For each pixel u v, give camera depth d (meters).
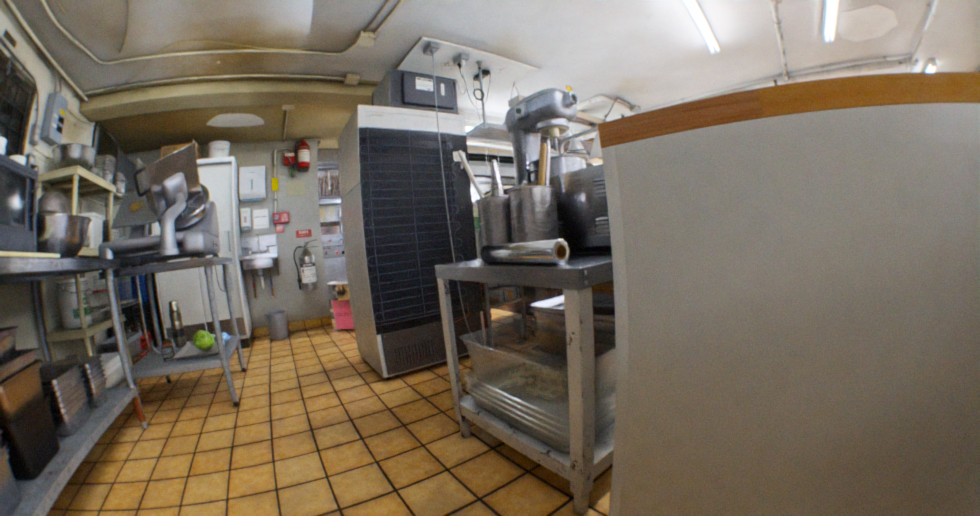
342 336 2.930
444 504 0.835
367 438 1.220
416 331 1.941
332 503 0.800
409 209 1.936
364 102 2.463
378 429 1.298
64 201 0.581
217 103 1.764
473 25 1.767
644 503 0.439
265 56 1.580
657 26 1.751
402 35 1.767
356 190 1.822
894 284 0.191
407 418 1.401
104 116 1.148
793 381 0.287
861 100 0.196
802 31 1.384
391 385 1.788
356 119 1.758
